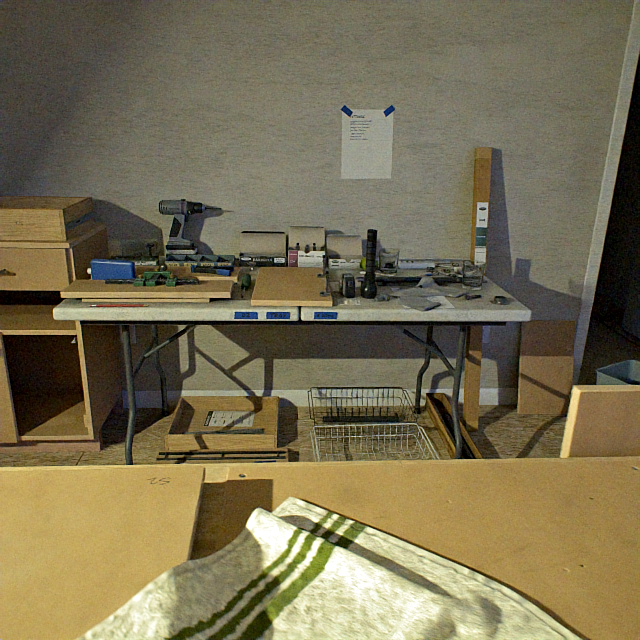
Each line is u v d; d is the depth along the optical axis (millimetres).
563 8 2288
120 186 2382
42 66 2218
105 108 2282
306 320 1808
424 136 2407
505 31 2299
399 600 526
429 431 2560
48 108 2267
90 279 2060
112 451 2334
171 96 2286
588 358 3446
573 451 817
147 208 2418
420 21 2265
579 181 2517
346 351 2694
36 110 2266
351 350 2695
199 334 2614
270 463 761
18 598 489
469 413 2540
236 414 2633
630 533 640
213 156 2371
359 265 2327
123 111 2290
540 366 2718
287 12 2220
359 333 2670
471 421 2545
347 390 2719
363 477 728
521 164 2474
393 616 514
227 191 2420
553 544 620
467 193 2497
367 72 2311
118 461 2267
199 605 502
